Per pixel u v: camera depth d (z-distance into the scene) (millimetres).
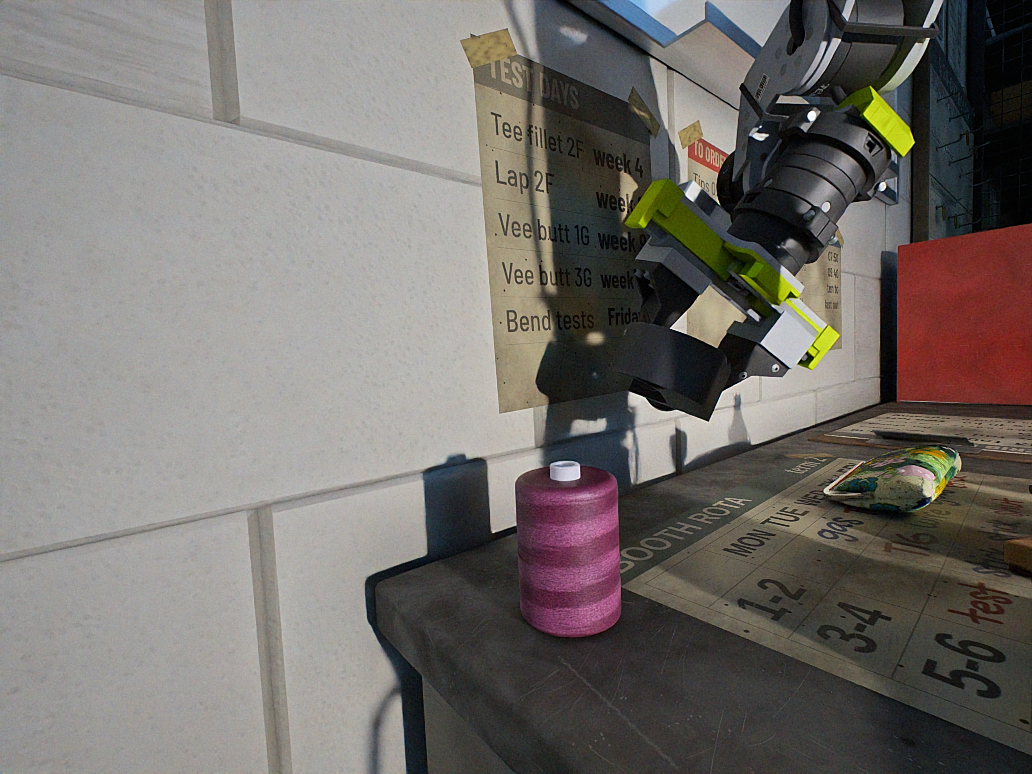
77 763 209
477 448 342
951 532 307
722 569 270
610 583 214
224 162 239
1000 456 484
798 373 722
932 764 141
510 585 264
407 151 303
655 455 485
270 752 260
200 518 238
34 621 200
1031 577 245
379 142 291
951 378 898
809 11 282
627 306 446
